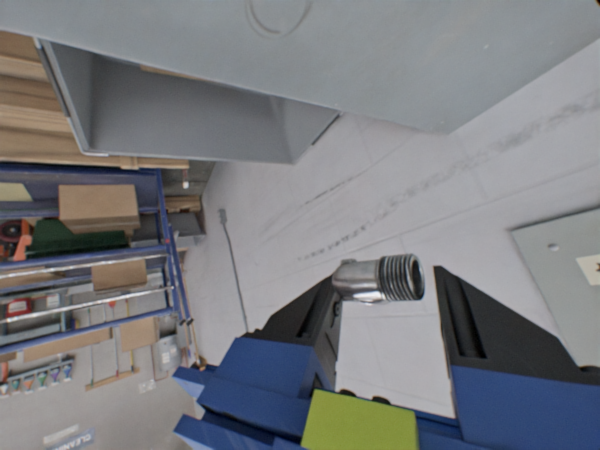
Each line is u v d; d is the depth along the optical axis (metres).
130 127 0.628
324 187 0.850
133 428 4.023
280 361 0.101
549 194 0.390
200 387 0.118
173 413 4.322
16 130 0.582
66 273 1.461
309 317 0.126
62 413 3.714
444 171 0.516
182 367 0.129
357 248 0.747
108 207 1.456
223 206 1.846
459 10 0.243
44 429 3.585
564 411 0.062
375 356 0.724
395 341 0.659
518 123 0.413
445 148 0.510
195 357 3.706
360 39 0.244
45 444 3.545
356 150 0.714
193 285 3.331
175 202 2.233
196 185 2.185
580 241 0.358
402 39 0.256
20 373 3.645
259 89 0.272
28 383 3.579
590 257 0.351
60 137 0.620
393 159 0.615
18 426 3.480
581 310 0.364
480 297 0.101
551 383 0.067
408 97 0.351
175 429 0.092
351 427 0.064
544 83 0.385
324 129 0.727
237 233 1.639
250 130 0.814
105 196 1.468
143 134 0.641
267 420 0.082
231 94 0.804
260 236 1.333
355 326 0.783
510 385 0.069
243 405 0.089
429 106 0.386
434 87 0.345
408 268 0.099
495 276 0.458
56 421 3.662
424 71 0.309
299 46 0.235
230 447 0.080
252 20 0.203
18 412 3.521
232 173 1.615
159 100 0.680
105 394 3.991
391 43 0.258
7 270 1.172
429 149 0.538
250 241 1.460
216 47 0.216
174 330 4.731
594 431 0.057
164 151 0.659
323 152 0.837
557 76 0.374
